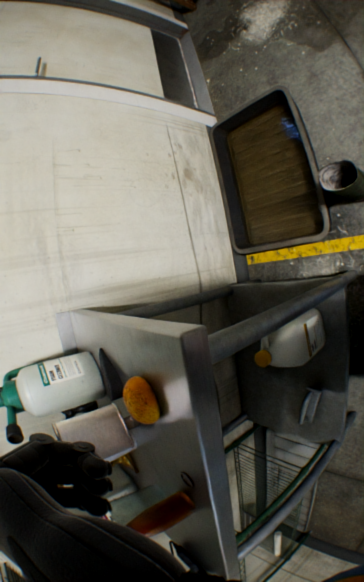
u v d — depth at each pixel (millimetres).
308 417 784
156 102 1012
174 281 1003
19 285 657
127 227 896
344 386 701
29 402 430
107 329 443
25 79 640
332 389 740
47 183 723
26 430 603
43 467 113
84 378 513
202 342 275
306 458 1058
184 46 1302
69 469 120
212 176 1191
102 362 464
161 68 1186
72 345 718
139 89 1084
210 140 1169
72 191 776
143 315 812
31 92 662
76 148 786
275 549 831
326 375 759
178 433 299
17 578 297
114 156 878
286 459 1174
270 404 975
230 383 1154
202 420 266
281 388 923
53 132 731
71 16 818
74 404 499
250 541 398
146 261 934
